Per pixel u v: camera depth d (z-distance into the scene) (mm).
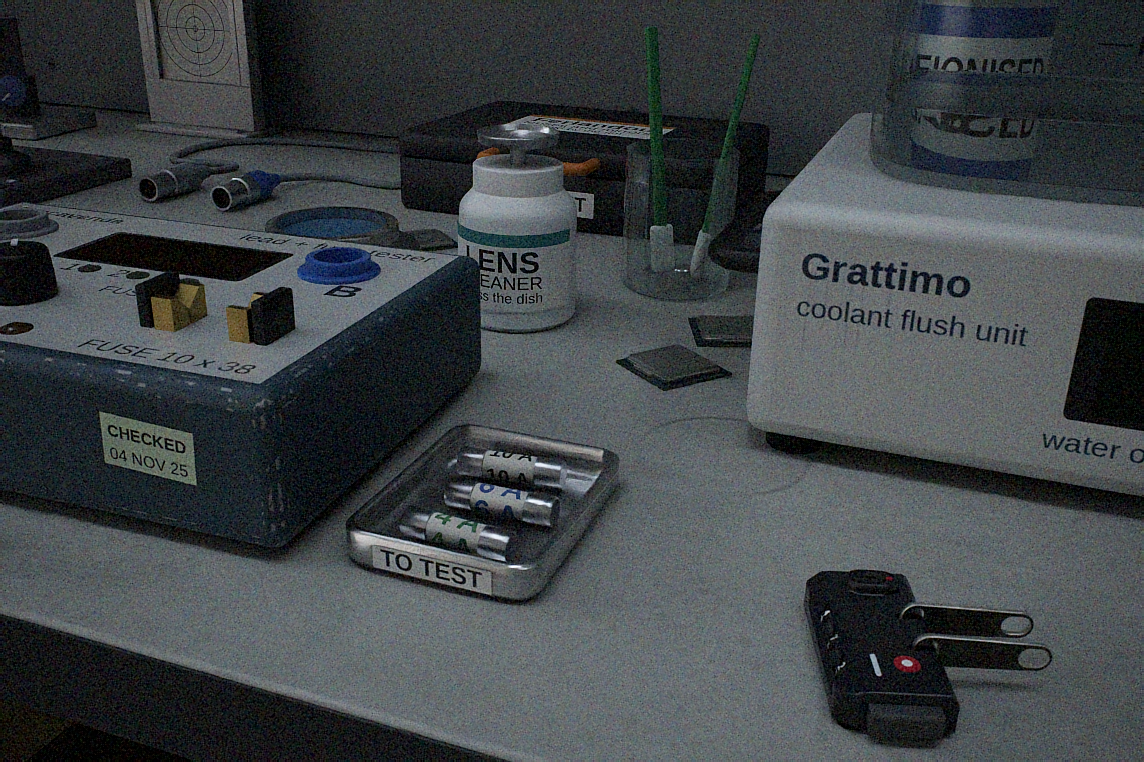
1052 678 303
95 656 313
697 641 315
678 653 310
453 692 292
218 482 341
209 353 353
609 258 661
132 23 1045
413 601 330
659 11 865
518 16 907
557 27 899
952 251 370
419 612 325
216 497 343
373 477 402
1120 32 759
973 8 607
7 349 355
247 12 940
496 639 314
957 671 305
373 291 413
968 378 383
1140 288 353
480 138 522
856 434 405
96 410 346
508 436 406
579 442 431
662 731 280
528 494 363
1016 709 291
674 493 395
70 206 748
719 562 353
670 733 279
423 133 737
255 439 330
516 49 918
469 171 730
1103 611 333
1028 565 356
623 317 565
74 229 483
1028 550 364
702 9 853
